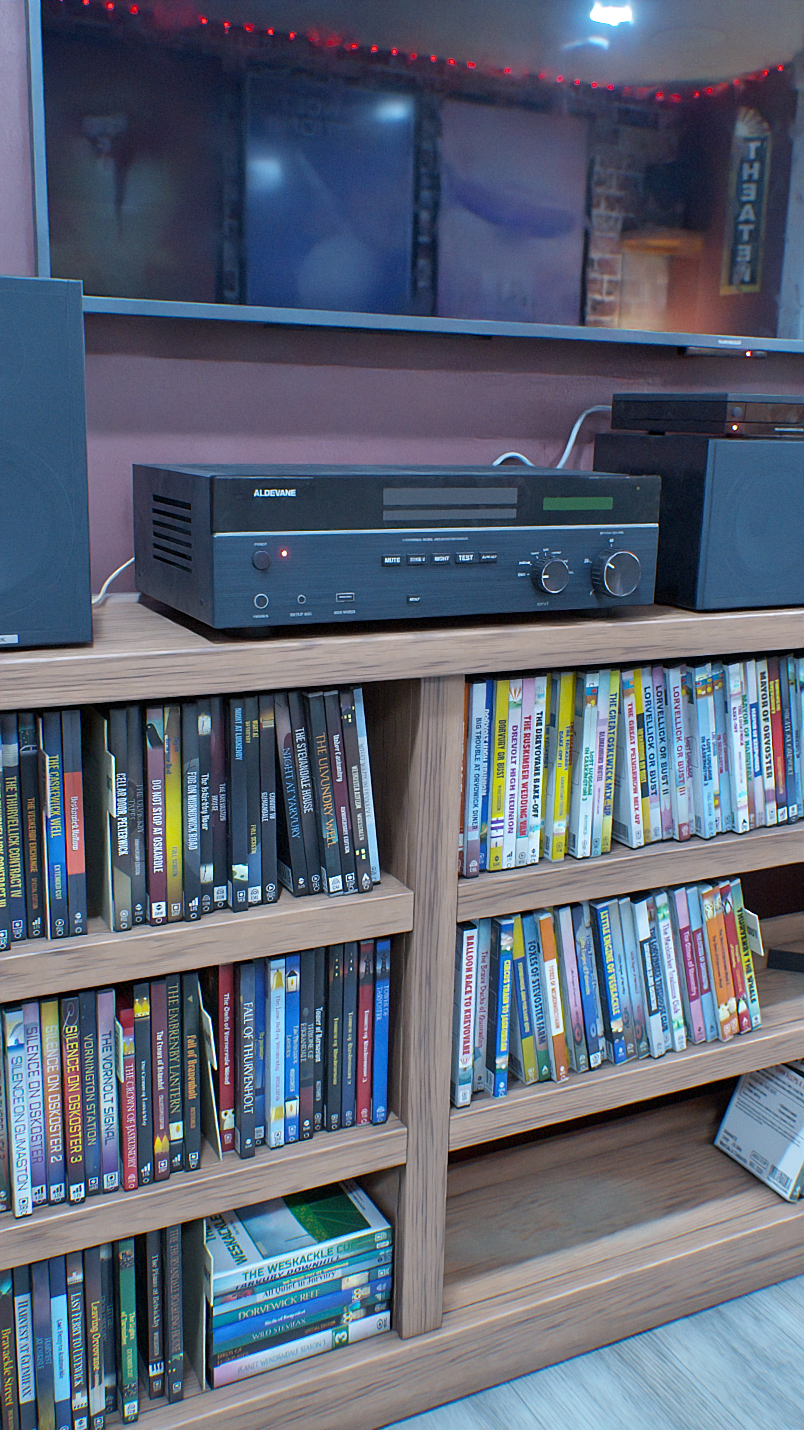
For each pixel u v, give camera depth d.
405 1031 1.204
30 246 1.181
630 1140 1.617
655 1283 1.402
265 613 1.034
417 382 1.385
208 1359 1.196
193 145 1.160
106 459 1.253
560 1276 1.370
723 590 1.251
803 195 1.477
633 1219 1.471
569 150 1.331
